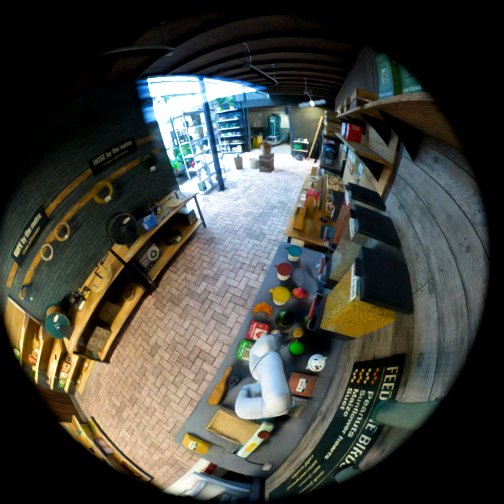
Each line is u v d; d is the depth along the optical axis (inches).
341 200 42.96
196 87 236.21
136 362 54.08
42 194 17.87
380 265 11.84
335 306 17.75
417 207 11.95
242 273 85.26
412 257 13.03
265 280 43.97
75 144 24.46
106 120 32.46
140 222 78.66
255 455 12.11
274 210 120.32
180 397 44.13
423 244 10.52
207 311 72.65
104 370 46.36
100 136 35.38
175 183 99.22
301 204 66.98
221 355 58.01
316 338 31.27
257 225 110.16
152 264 84.78
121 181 60.84
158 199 90.85
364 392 10.83
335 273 24.47
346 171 71.28
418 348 6.18
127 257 60.04
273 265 47.01
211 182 153.52
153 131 62.98
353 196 21.15
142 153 64.87
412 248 13.29
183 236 99.98
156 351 59.12
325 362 26.82
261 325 34.46
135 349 58.84
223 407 22.13
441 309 4.76
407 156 12.06
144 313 73.47
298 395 22.84
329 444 6.82
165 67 29.28
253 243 99.01
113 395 36.71
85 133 26.19
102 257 62.99
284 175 168.01
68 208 35.82
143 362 54.60
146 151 66.61
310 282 41.57
